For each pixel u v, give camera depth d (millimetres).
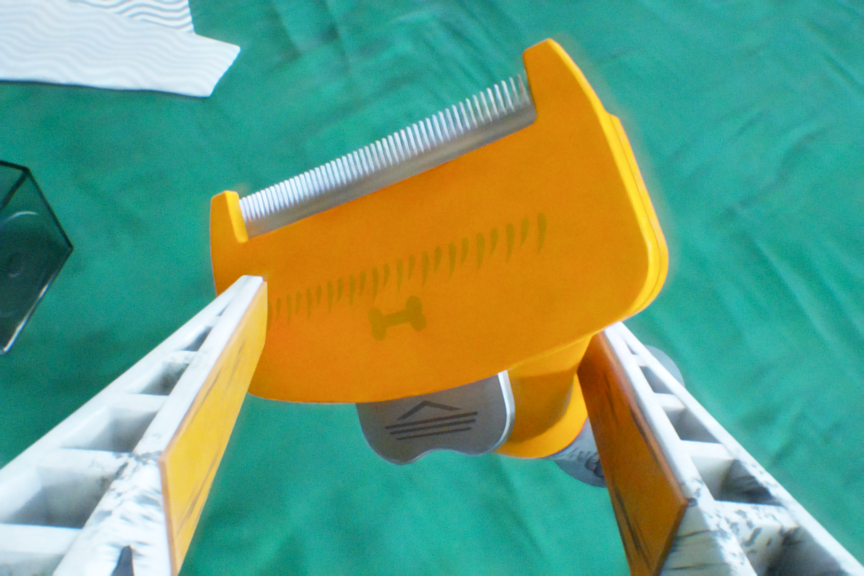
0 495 73
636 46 594
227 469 361
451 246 113
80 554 67
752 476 91
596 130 98
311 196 132
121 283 405
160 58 488
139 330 392
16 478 75
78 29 497
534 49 102
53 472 79
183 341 107
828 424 434
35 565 68
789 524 83
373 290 122
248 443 370
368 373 124
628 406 108
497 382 113
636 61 584
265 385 138
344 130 492
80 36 493
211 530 345
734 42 619
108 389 93
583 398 134
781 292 482
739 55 611
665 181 518
